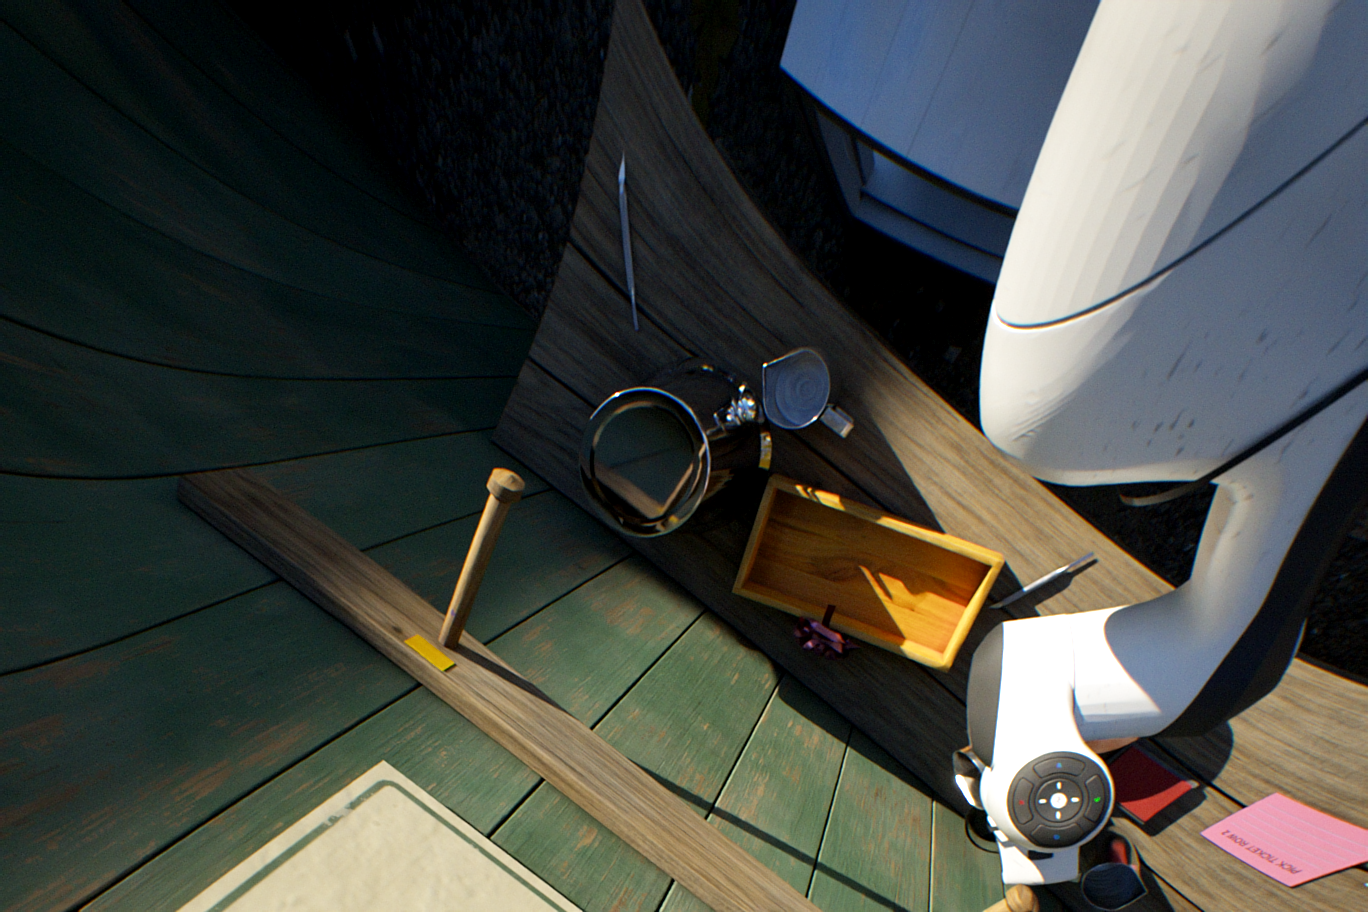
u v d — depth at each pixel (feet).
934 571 3.051
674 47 4.697
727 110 4.685
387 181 5.038
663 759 2.517
